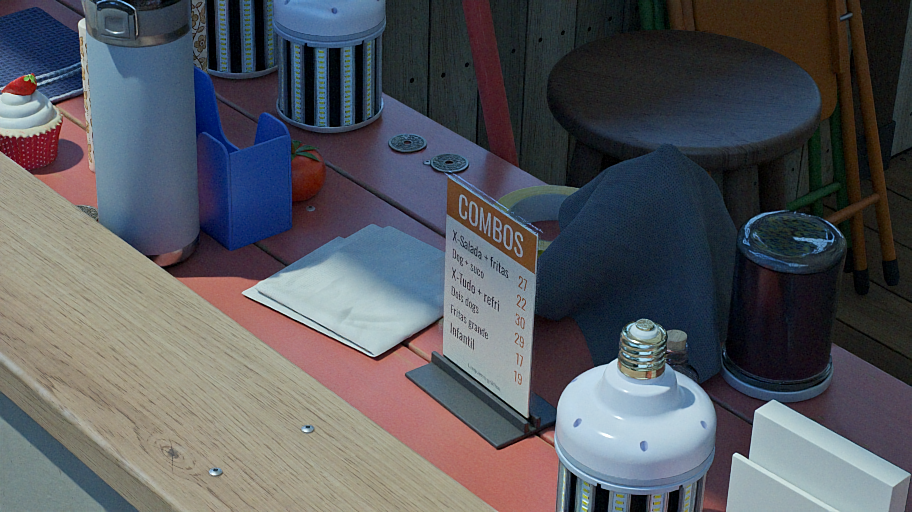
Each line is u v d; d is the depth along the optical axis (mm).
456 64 2914
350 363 1512
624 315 1555
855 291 3424
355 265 1623
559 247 1527
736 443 1438
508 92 3014
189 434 1346
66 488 1455
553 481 1395
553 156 3147
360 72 1809
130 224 1583
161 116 1539
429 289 1592
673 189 1524
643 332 1230
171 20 1506
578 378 1282
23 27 1978
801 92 2399
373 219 1696
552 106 2378
